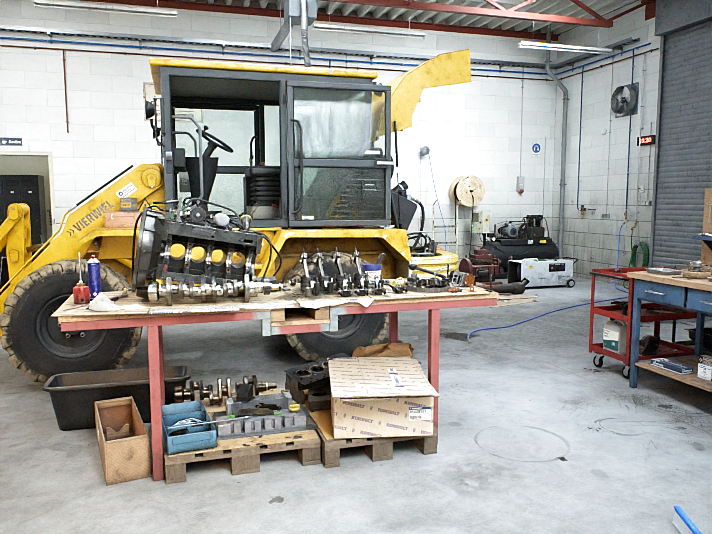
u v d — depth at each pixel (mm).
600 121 10204
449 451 3379
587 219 10613
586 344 5855
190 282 3067
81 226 4692
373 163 5073
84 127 9080
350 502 2813
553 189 11538
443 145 10803
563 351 5589
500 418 3886
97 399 3687
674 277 4109
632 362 4490
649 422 3809
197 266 3350
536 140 11344
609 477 3059
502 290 8794
